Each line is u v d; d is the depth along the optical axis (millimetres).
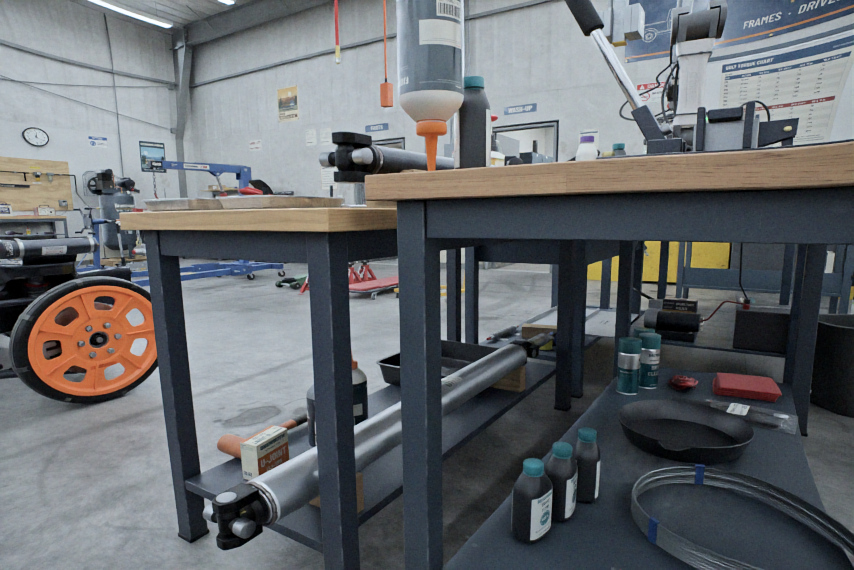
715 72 3173
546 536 894
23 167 7258
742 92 3113
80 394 1924
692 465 1135
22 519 1253
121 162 8366
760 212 488
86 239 1953
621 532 900
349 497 860
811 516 931
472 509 1253
